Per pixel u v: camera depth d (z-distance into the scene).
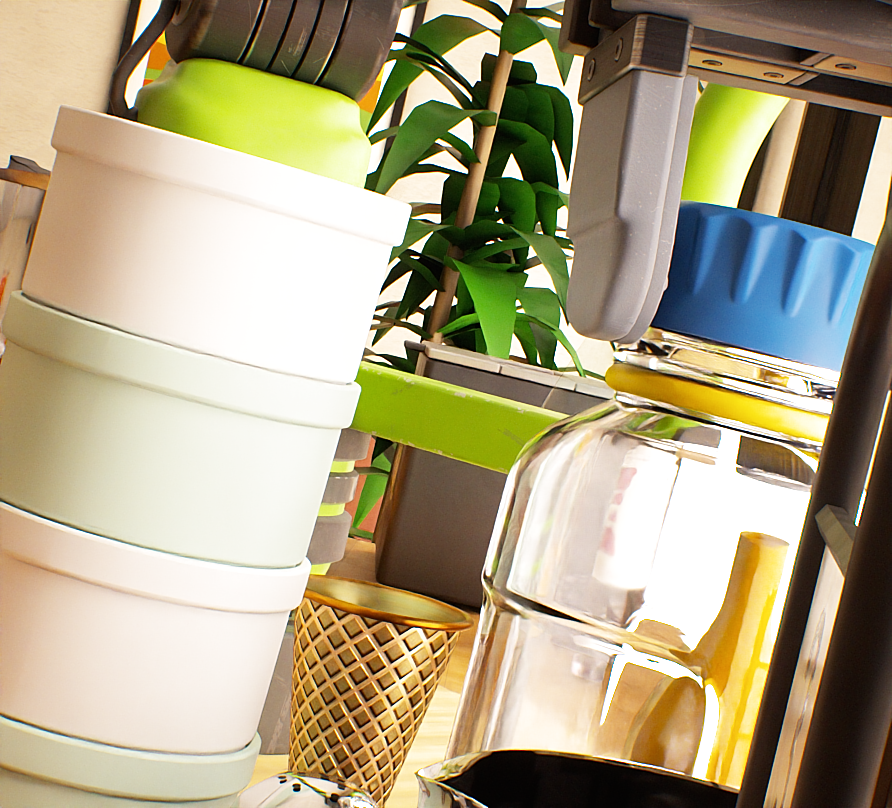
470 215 2.375
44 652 0.431
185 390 0.425
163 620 0.433
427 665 0.495
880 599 0.167
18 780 0.433
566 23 0.451
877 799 1.597
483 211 2.486
